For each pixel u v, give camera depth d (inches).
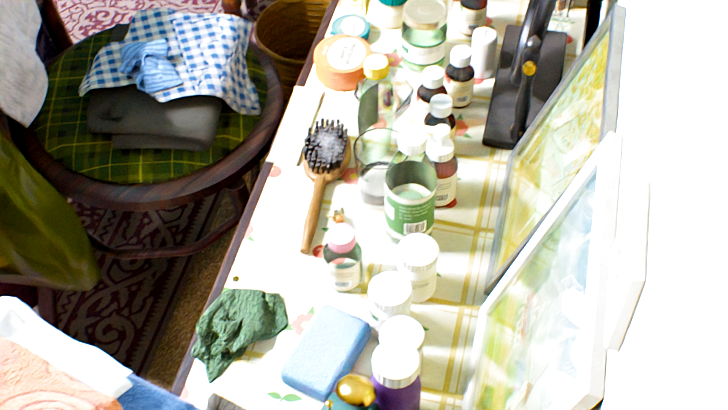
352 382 34.91
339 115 51.16
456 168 46.10
